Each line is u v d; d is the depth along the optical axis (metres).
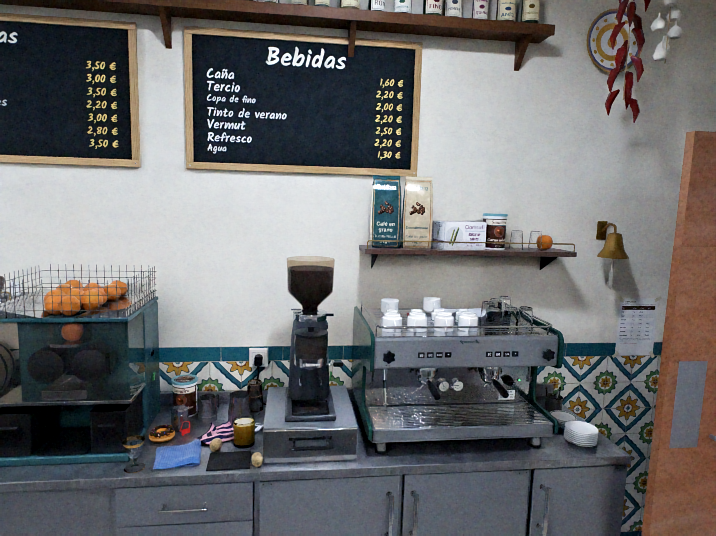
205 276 2.193
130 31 2.006
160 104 2.075
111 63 2.021
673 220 2.445
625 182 2.387
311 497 1.755
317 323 1.928
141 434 1.901
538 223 2.358
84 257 2.117
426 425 1.850
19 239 2.075
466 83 2.226
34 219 2.072
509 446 1.945
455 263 2.332
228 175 2.148
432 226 2.232
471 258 2.339
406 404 2.029
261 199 2.179
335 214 2.229
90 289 1.876
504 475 1.841
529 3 2.104
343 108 2.162
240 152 2.132
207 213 2.158
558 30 2.247
